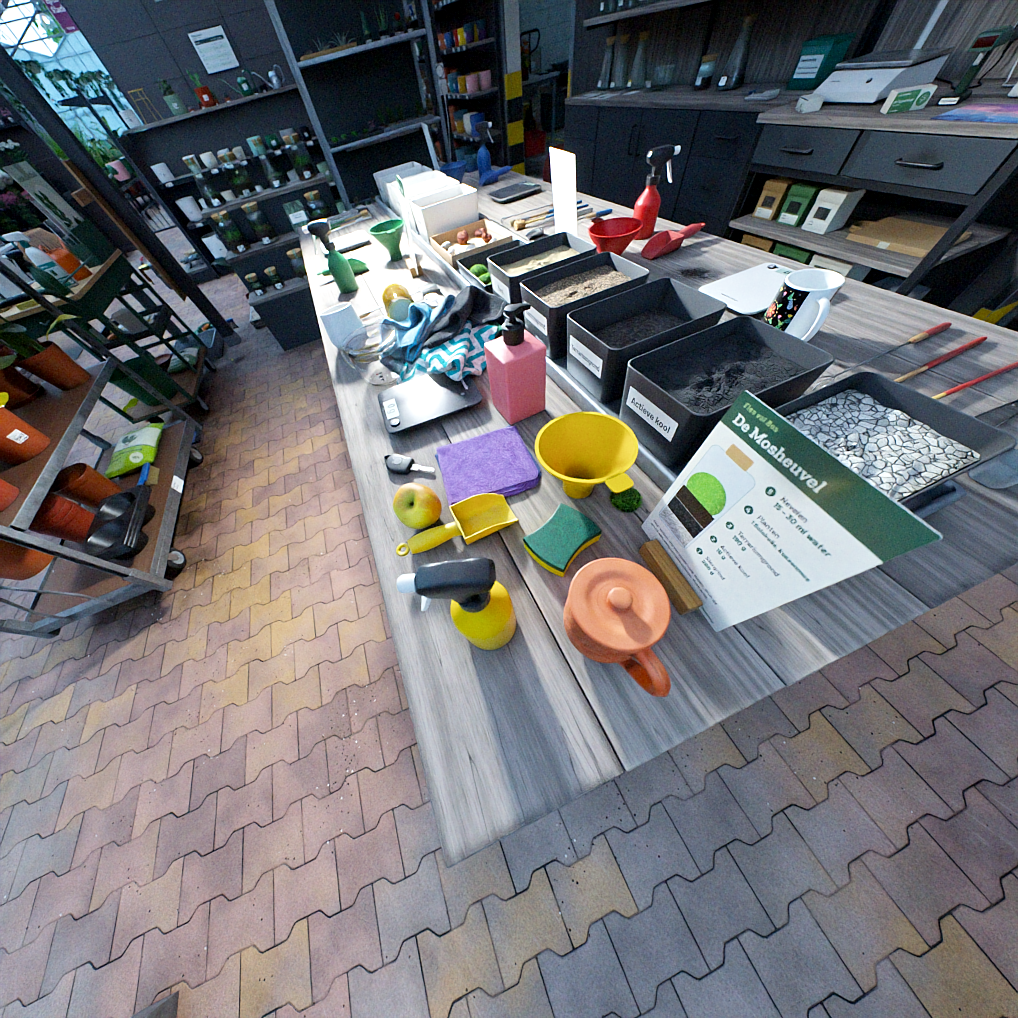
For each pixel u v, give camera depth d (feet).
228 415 8.041
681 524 1.156
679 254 2.796
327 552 5.274
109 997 2.918
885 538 0.633
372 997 2.693
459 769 1.055
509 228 3.796
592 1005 2.509
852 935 2.506
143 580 4.582
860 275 5.494
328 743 3.765
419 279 3.360
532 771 1.024
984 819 2.723
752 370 1.459
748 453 0.855
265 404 8.063
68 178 17.705
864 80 4.512
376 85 7.756
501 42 12.440
